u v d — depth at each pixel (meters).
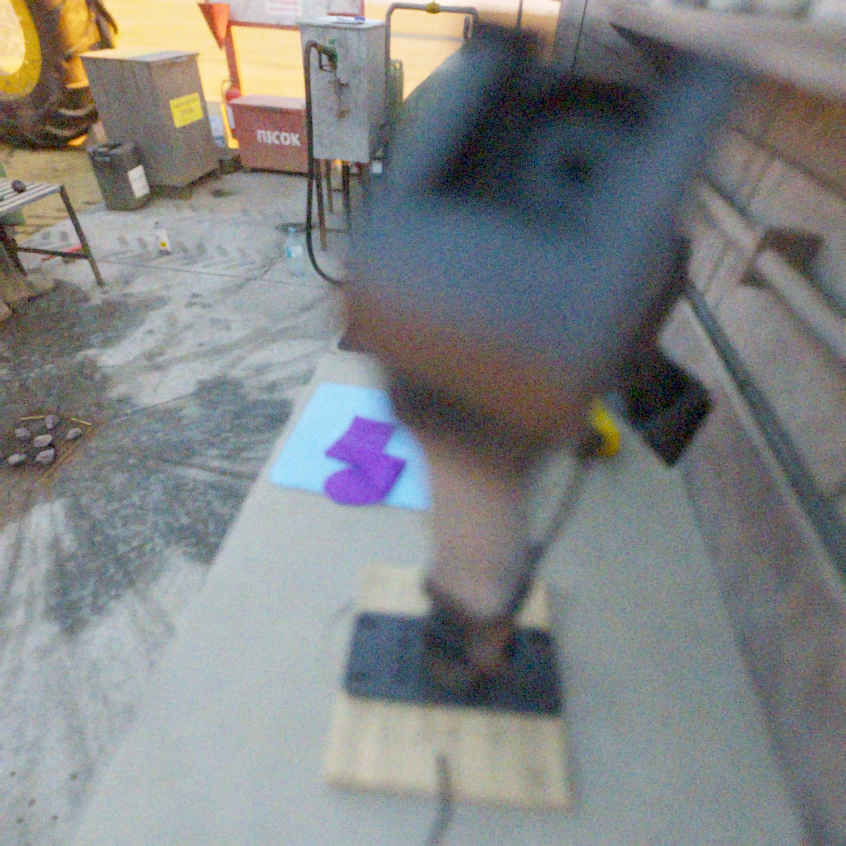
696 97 0.132
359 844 0.352
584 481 0.628
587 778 0.389
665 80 0.148
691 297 0.765
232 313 2.546
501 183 0.186
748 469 0.500
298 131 4.079
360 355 0.169
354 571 0.515
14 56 8.678
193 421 1.922
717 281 0.688
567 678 0.446
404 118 2.704
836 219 0.471
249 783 0.375
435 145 0.152
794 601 0.411
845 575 0.404
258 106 3.986
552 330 0.124
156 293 2.660
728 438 0.544
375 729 0.396
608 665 0.456
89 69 3.239
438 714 0.407
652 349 0.374
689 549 0.558
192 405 1.992
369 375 0.773
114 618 1.327
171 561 1.464
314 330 2.465
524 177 0.184
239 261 3.009
